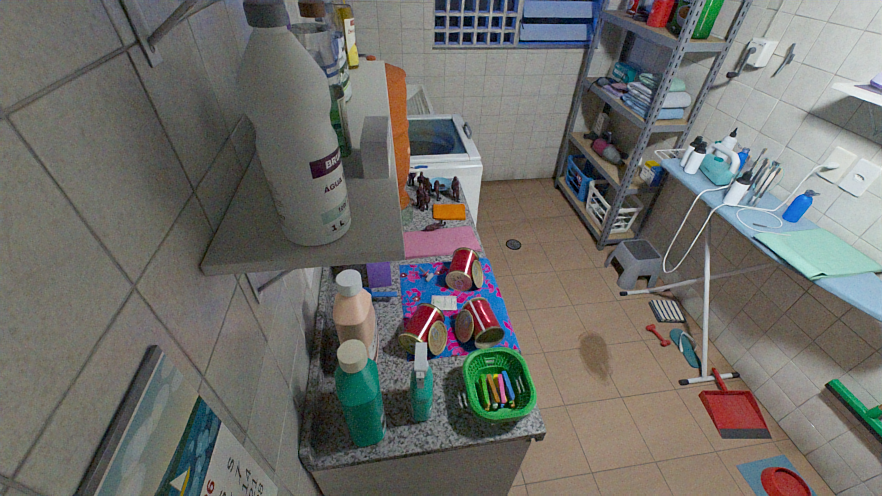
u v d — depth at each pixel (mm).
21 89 238
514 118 3067
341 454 830
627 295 2413
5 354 216
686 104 2125
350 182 579
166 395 347
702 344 2145
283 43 337
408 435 865
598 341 2135
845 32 1431
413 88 2720
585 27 2799
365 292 880
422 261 1309
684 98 2115
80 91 285
